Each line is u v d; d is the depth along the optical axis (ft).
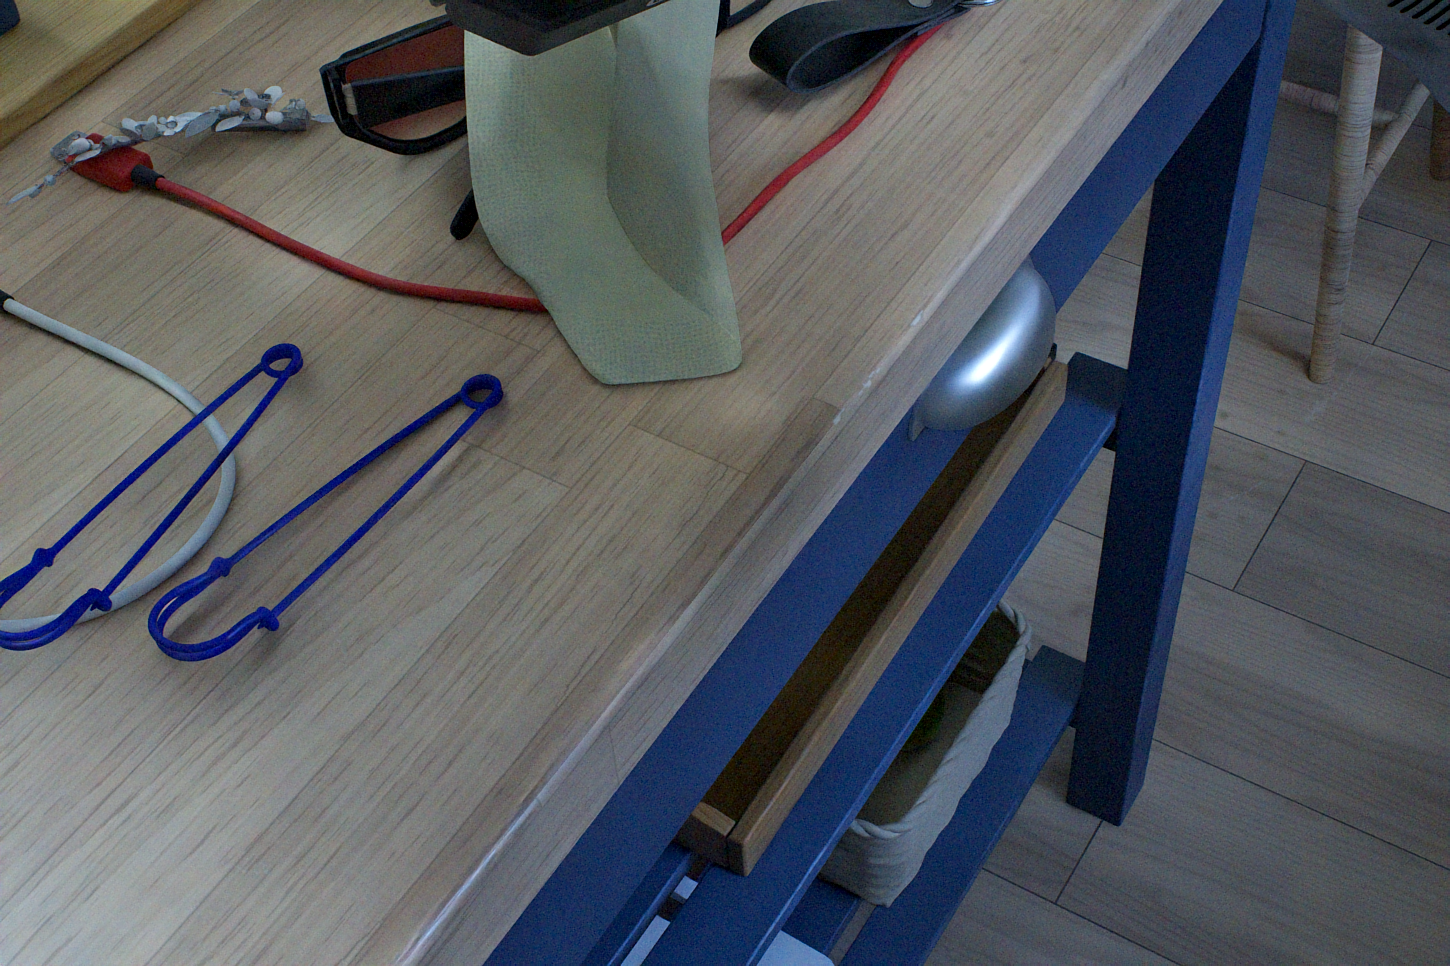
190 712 1.626
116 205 2.103
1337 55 7.130
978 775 4.548
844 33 2.126
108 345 1.926
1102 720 4.649
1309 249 6.402
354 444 1.833
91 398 1.896
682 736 2.058
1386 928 4.693
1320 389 5.956
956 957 4.699
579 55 2.025
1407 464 5.725
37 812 1.564
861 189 2.055
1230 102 3.258
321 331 1.945
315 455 1.826
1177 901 4.772
